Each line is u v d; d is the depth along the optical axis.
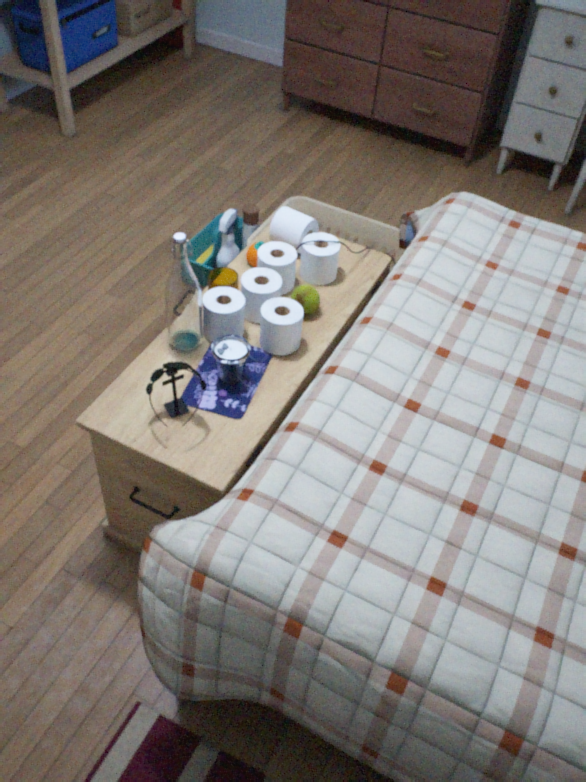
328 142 3.510
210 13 4.041
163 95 3.726
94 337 2.513
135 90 3.742
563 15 2.846
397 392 1.612
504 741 1.159
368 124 3.655
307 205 2.692
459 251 1.966
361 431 1.526
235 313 1.802
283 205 2.643
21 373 2.380
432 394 1.621
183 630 1.349
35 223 2.929
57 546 1.966
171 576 1.348
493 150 3.559
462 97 3.204
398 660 1.209
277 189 3.206
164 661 1.412
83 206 3.028
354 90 3.415
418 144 3.552
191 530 1.358
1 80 3.414
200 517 1.389
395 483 1.451
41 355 2.440
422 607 1.259
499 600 1.289
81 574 1.916
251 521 1.340
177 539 1.365
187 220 3.008
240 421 1.696
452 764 1.215
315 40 3.350
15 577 1.898
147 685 1.735
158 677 1.456
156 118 3.561
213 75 3.912
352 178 3.306
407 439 1.529
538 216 3.193
